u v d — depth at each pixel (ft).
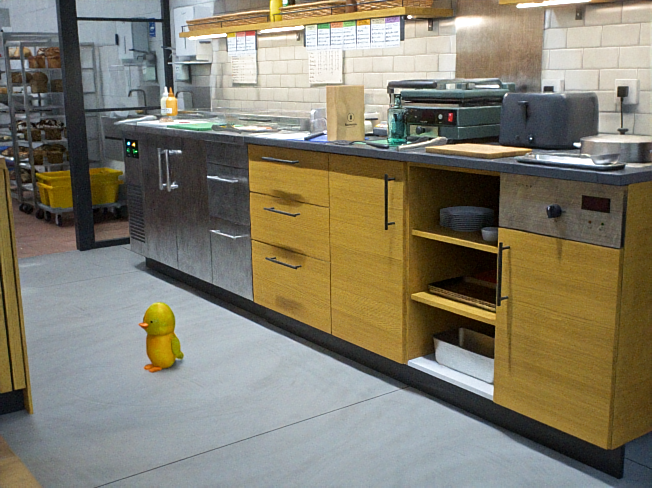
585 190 7.159
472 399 9.047
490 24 10.640
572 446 7.978
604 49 9.382
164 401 9.593
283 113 14.825
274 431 8.736
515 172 7.699
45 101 26.555
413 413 9.132
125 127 15.325
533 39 10.109
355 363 10.732
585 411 7.504
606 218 7.023
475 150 8.433
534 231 7.695
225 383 10.118
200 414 9.207
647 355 7.506
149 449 8.367
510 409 8.593
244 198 12.136
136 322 12.690
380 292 9.764
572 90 9.827
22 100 27.647
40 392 9.935
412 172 9.162
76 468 7.988
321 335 11.366
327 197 10.383
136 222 15.712
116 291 14.542
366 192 9.710
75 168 17.561
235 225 12.483
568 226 7.364
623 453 7.545
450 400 9.350
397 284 9.479
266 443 8.455
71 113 17.312
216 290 13.973
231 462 8.055
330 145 10.062
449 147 8.813
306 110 14.463
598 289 7.195
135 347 11.521
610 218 6.991
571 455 8.005
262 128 12.485
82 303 13.809
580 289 7.355
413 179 9.189
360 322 10.183
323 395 9.687
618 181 6.801
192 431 8.771
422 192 9.307
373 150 9.388
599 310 7.218
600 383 7.321
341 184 10.098
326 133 10.857
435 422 8.888
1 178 8.660
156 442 8.524
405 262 9.379
